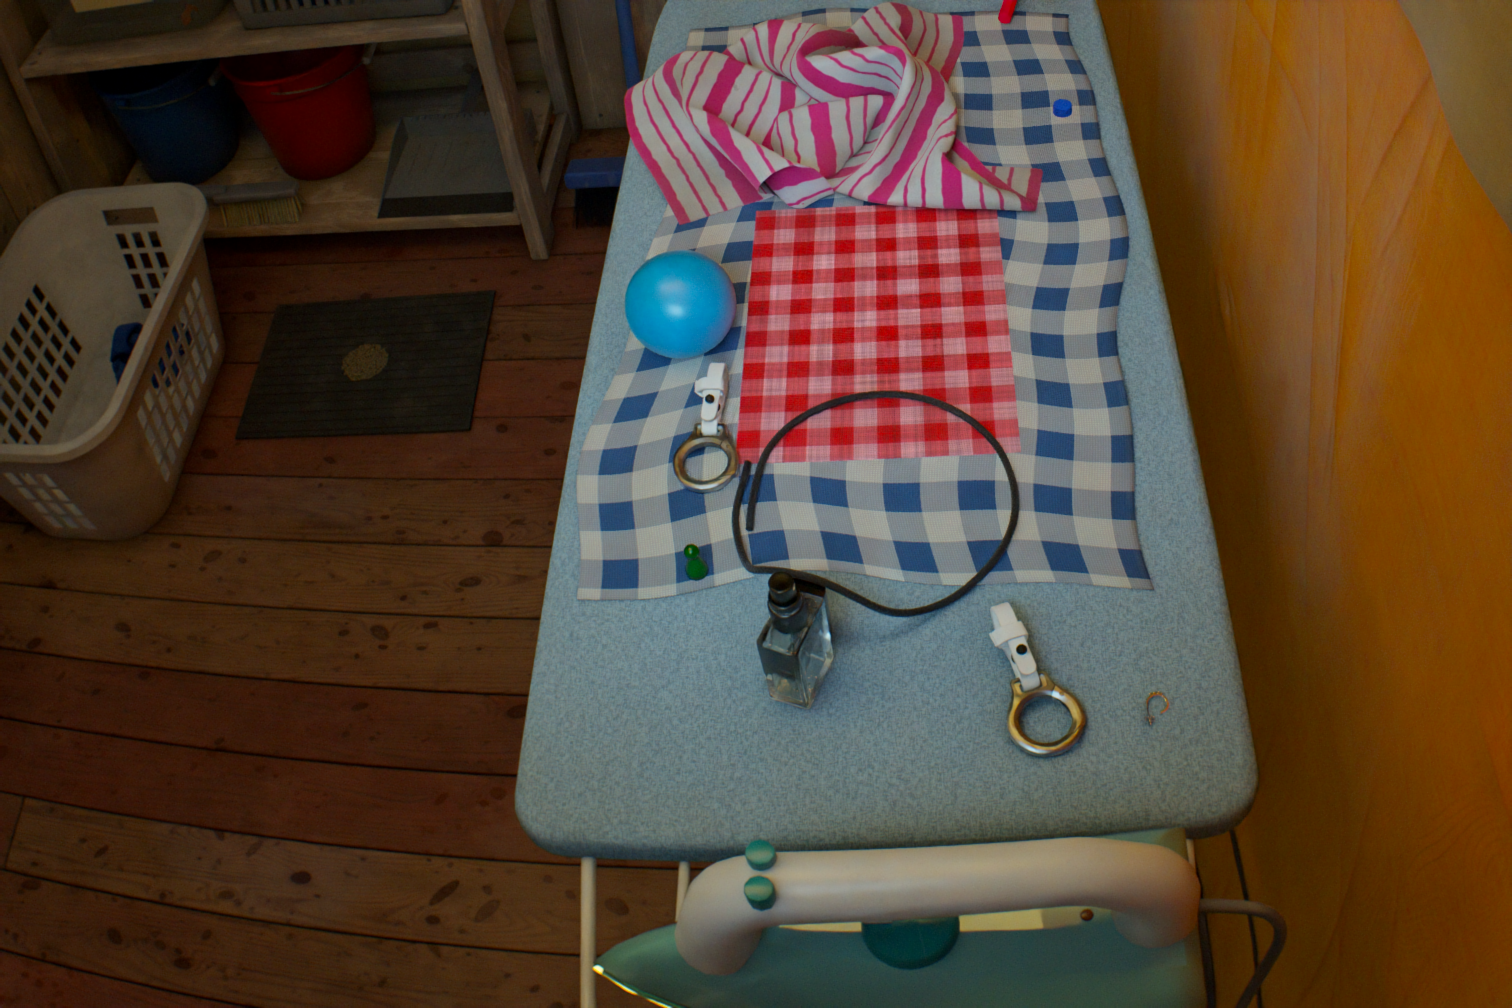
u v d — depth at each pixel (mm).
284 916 1382
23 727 1556
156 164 2262
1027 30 1143
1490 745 601
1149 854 502
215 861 1431
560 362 2094
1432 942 657
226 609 1735
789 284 926
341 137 2271
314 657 1680
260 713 1607
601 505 790
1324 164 911
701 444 816
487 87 2049
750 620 728
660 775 655
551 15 2356
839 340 885
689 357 862
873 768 656
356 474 1927
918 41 1122
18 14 1986
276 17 1992
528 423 2000
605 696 692
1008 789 643
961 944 527
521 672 1670
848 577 748
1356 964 781
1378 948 742
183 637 1695
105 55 1993
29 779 1493
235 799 1504
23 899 1351
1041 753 653
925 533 767
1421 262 730
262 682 1644
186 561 1797
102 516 1762
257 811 1493
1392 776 748
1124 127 1045
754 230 971
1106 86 1082
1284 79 1008
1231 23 1134
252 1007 1291
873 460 810
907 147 1007
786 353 878
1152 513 770
